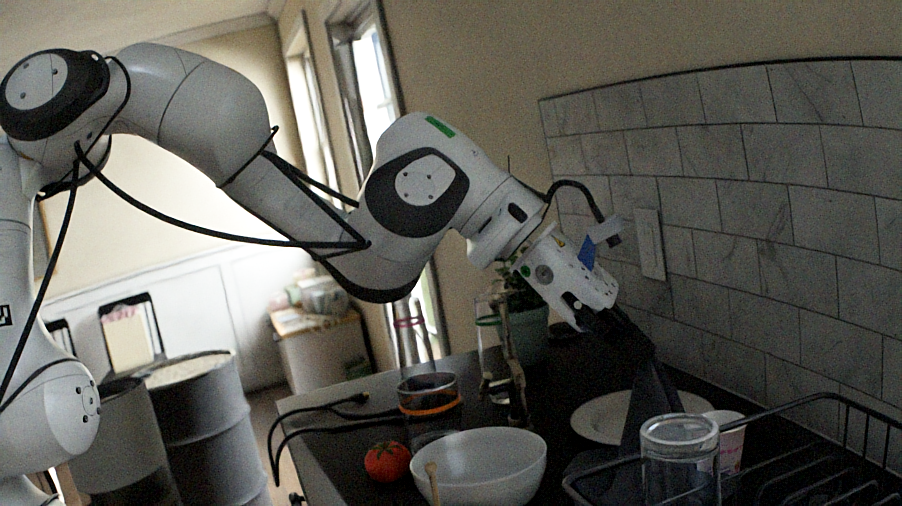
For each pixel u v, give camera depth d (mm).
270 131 711
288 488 3366
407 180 663
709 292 972
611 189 1151
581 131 1177
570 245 743
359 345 3971
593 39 1026
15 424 576
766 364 885
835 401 758
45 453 597
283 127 4501
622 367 1174
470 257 698
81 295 4533
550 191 712
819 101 605
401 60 2040
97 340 4674
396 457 913
